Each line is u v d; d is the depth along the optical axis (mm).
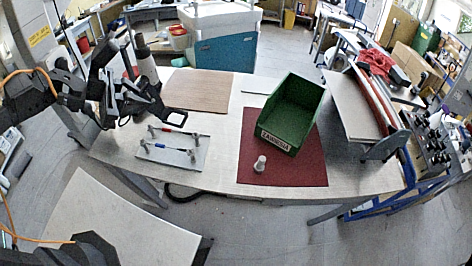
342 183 421
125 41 3198
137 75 1771
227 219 1084
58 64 296
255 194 421
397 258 566
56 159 1274
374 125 442
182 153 503
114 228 330
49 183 1069
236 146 526
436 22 1859
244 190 430
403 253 569
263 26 3617
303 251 874
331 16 1916
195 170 463
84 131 486
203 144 526
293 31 3531
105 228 324
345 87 576
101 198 382
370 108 505
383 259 628
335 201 510
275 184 435
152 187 1071
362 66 594
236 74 782
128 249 298
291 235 973
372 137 400
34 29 224
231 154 507
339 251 814
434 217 626
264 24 3725
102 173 1261
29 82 132
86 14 2379
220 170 471
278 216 1084
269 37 3168
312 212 1077
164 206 1061
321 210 1077
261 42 2979
